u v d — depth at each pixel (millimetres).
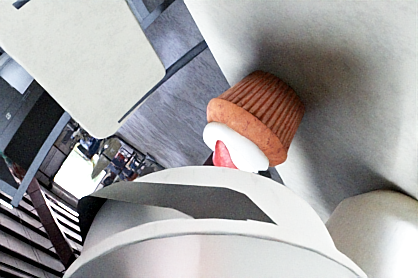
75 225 18878
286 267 56
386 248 297
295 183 530
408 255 298
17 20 370
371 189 378
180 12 1925
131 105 695
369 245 300
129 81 647
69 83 524
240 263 53
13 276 8298
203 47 736
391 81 211
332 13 186
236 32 260
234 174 104
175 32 2217
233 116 270
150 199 71
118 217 85
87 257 56
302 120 334
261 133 273
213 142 291
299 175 485
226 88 2604
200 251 53
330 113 292
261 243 59
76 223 19139
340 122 295
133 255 53
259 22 232
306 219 102
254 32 247
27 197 14426
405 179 312
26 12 372
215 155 294
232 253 54
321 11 189
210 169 104
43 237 13119
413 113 225
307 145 379
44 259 11569
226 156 289
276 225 65
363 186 384
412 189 320
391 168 310
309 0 186
